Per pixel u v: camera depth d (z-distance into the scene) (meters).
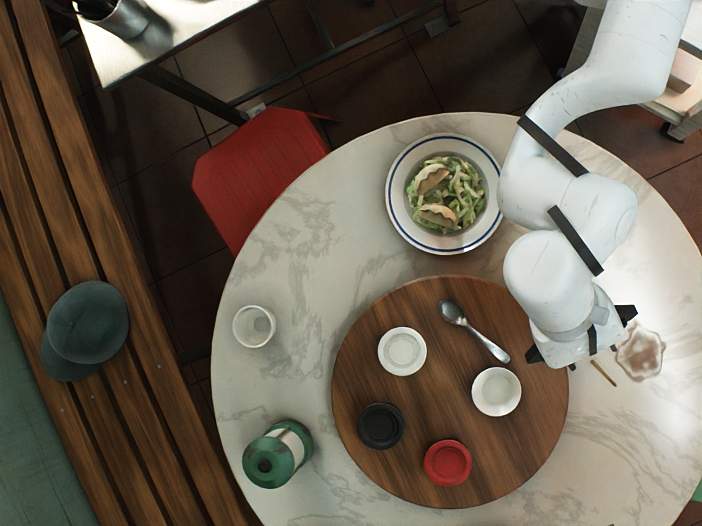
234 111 1.937
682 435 1.145
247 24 2.049
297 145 1.565
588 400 1.174
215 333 1.286
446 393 1.169
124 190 2.121
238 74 2.055
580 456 1.177
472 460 1.163
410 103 1.970
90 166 1.652
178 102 2.088
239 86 2.055
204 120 2.074
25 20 1.687
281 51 2.032
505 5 1.920
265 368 1.270
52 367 1.654
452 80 1.949
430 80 1.960
